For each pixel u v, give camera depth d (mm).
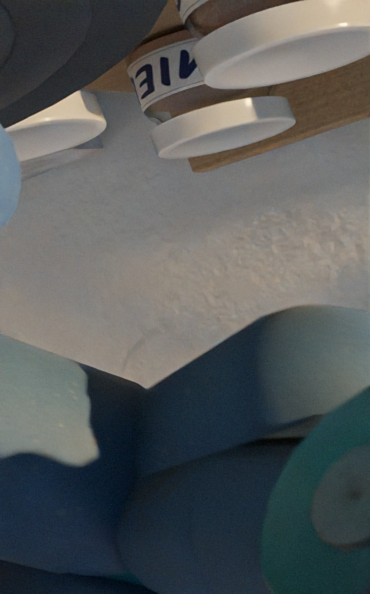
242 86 410
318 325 57
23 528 57
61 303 784
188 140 510
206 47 366
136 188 726
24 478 56
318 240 650
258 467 50
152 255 727
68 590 62
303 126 612
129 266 740
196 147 541
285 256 665
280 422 53
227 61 360
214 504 51
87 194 753
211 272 700
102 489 58
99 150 724
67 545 59
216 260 696
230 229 686
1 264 815
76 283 772
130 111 719
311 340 55
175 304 722
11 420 56
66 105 392
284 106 517
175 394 59
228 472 52
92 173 747
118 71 576
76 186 758
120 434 60
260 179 667
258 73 394
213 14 394
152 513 56
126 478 59
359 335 56
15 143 413
